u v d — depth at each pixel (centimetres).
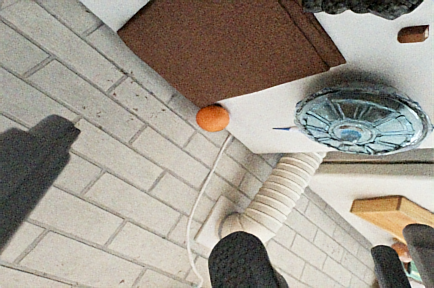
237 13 42.5
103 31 61.2
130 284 60.7
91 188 57.0
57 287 52.3
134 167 63.0
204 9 44.0
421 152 69.8
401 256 96.3
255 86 54.9
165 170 68.0
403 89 45.6
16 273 48.8
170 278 66.8
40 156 7.3
